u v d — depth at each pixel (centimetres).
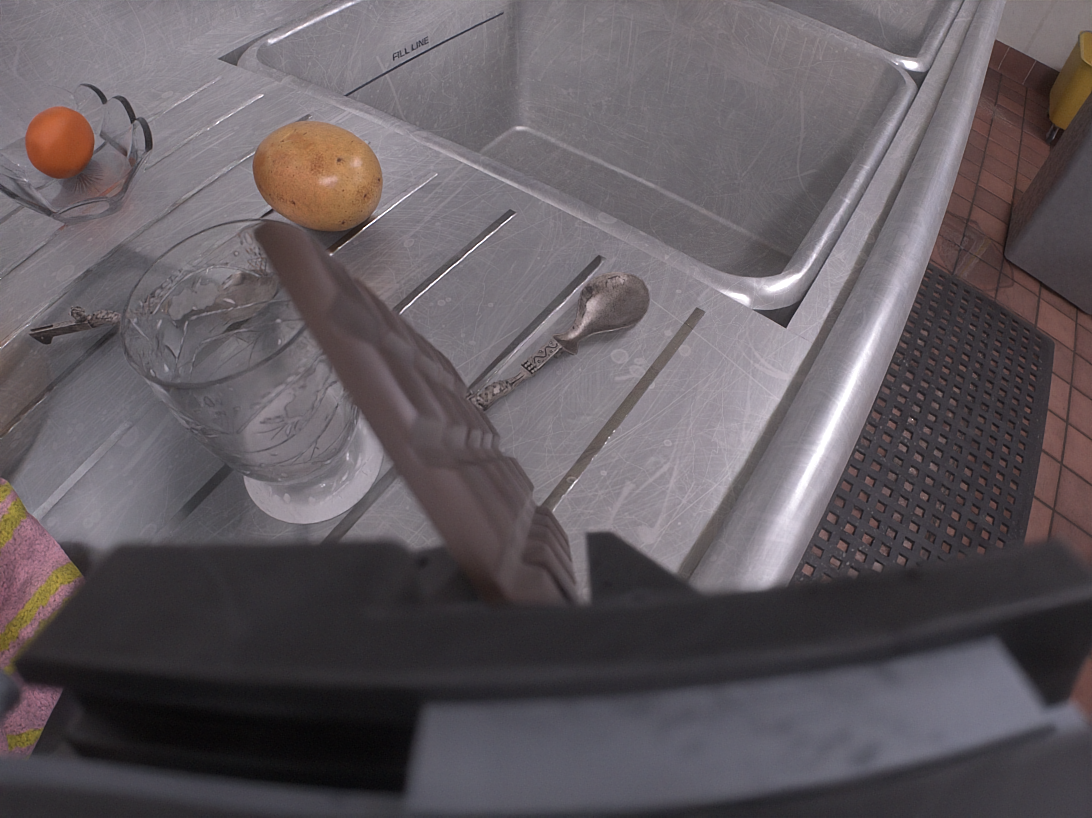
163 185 37.9
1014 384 144.2
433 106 74.4
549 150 89.6
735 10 60.5
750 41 62.3
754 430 29.9
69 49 41.0
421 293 33.2
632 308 32.9
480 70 77.7
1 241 34.7
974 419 137.0
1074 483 129.7
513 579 7.8
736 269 78.3
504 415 29.5
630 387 30.8
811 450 25.5
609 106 80.5
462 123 81.2
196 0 48.1
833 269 36.5
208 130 41.5
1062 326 159.7
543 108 87.3
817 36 57.4
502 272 34.5
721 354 32.3
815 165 68.8
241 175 38.5
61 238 34.9
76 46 41.4
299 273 7.1
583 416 29.8
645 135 80.6
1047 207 151.1
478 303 33.2
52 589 20.7
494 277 34.2
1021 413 139.1
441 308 32.8
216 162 39.2
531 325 32.4
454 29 69.0
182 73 46.6
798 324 33.8
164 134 41.3
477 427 13.4
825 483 25.0
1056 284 164.2
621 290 33.5
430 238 35.7
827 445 25.7
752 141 71.7
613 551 9.0
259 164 31.8
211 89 44.8
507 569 7.9
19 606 20.0
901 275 31.9
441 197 37.7
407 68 66.7
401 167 39.2
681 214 83.4
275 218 36.2
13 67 38.3
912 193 36.8
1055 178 146.2
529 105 88.3
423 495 7.0
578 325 32.2
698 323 33.3
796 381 31.7
